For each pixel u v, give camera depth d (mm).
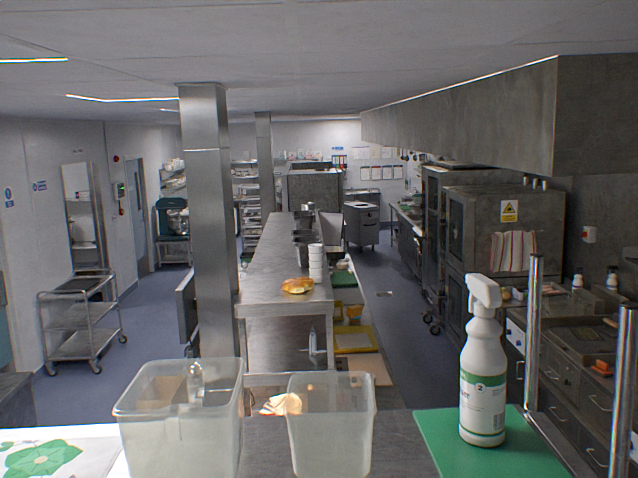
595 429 3142
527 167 2094
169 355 5894
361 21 1092
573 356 3501
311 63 1758
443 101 3290
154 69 1758
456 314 5568
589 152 1880
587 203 4649
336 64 1811
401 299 7481
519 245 4795
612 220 4283
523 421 996
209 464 917
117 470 911
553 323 3928
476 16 1089
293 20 1047
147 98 3168
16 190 5124
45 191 5691
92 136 7019
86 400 4963
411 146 4320
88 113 4789
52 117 5401
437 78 2524
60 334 5893
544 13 1089
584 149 1878
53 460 946
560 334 3797
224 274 2420
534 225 4859
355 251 10483
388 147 12609
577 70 1824
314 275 2588
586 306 4099
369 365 3380
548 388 3643
